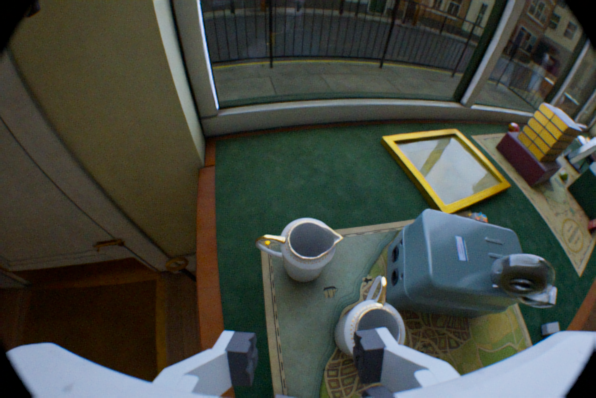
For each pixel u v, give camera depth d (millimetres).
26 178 322
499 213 445
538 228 422
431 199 438
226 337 80
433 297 239
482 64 545
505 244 248
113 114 316
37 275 658
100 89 272
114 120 325
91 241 587
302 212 417
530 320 280
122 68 263
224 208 412
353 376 251
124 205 503
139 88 300
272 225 396
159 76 298
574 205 495
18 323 561
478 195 450
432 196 437
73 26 178
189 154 445
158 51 266
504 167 568
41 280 703
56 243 554
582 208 483
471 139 644
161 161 435
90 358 600
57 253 600
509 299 207
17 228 428
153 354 677
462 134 656
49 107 246
